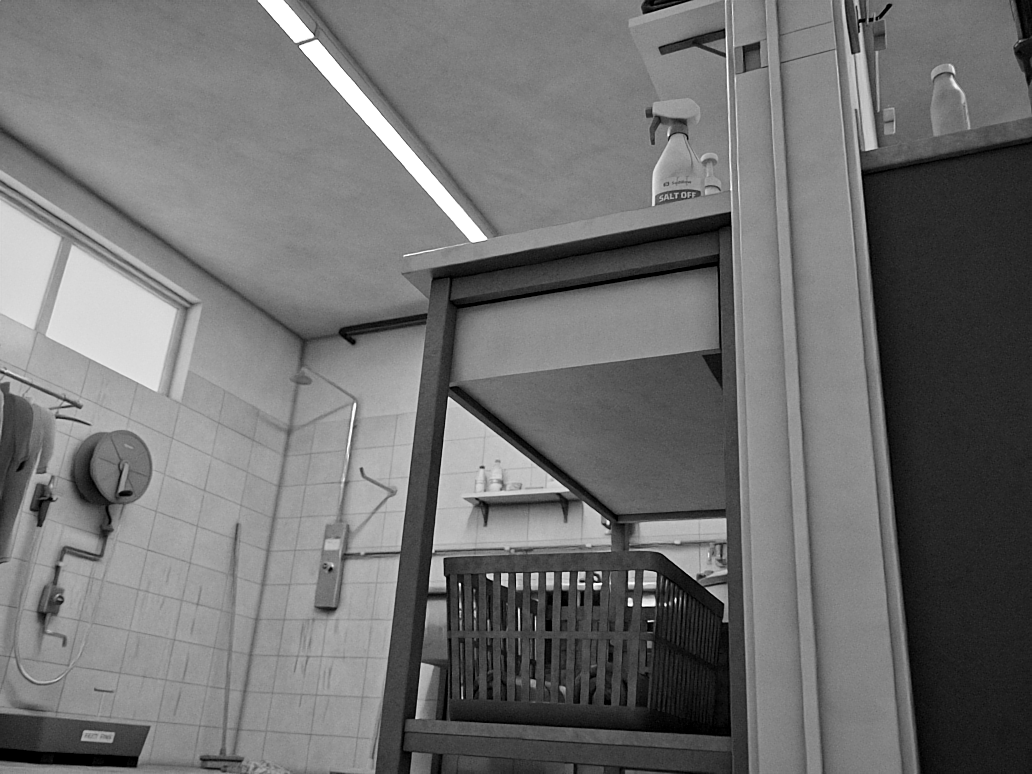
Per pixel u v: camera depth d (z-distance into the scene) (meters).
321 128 3.850
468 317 1.429
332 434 5.462
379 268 4.925
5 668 3.773
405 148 3.799
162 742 4.478
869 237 1.125
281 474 5.516
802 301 0.993
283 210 4.460
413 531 1.278
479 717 1.182
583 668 1.141
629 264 1.297
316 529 5.242
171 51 3.483
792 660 0.859
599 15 3.165
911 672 0.925
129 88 3.699
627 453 1.690
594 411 1.504
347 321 5.560
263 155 4.055
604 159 3.908
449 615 1.266
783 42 1.136
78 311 4.453
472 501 4.765
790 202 1.046
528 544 4.611
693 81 1.873
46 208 4.263
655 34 1.762
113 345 4.627
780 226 1.025
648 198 4.150
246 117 3.818
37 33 3.444
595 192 4.136
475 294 1.401
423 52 3.392
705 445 1.619
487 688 1.192
